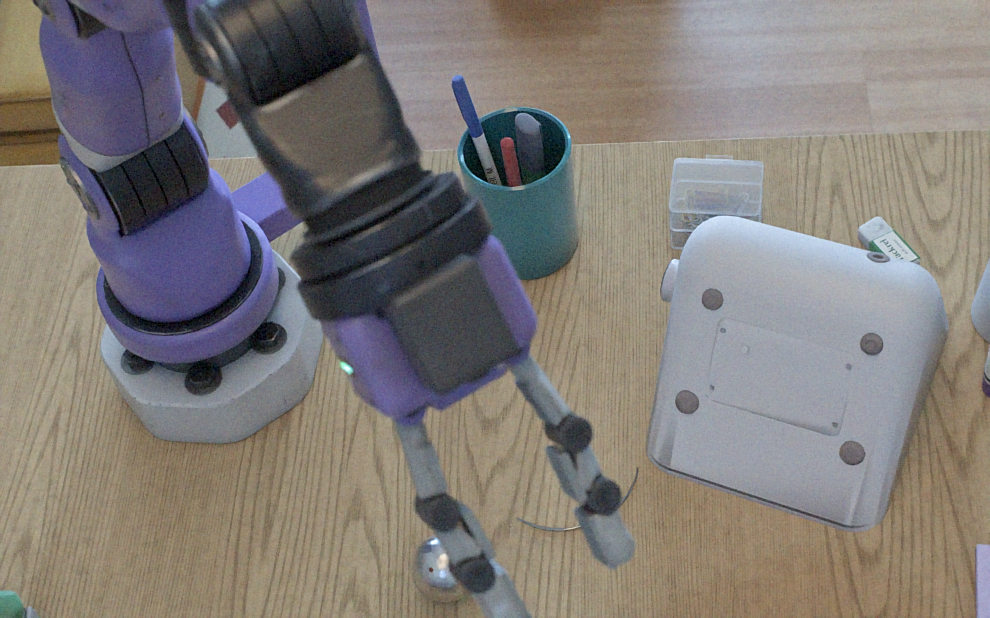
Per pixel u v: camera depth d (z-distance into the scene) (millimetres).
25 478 1040
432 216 489
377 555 973
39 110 1772
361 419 1040
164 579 979
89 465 1041
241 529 996
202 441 1039
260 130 490
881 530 946
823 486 944
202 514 1007
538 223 1051
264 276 996
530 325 513
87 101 783
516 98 2281
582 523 549
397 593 955
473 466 1007
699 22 2341
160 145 890
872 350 897
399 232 484
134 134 829
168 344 972
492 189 1024
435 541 928
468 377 485
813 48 2279
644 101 2248
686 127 2206
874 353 898
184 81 2203
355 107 496
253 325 994
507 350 488
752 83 2247
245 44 476
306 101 494
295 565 975
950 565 927
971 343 1026
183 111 907
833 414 924
